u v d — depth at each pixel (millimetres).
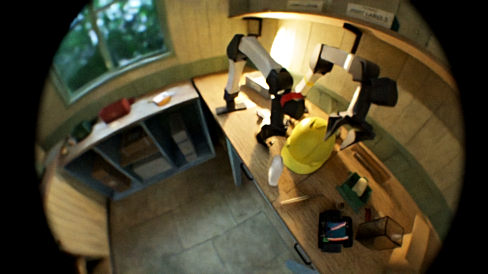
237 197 1253
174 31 768
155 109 794
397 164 455
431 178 274
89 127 632
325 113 801
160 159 1181
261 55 350
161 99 799
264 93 859
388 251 261
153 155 1185
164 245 883
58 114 434
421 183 329
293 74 897
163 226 997
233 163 936
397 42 199
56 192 329
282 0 596
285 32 753
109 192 992
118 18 702
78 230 417
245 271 815
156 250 837
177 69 1031
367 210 369
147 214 1044
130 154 969
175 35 798
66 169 480
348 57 274
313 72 474
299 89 644
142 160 1136
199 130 1723
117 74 704
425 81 218
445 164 199
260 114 723
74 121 611
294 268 665
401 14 158
